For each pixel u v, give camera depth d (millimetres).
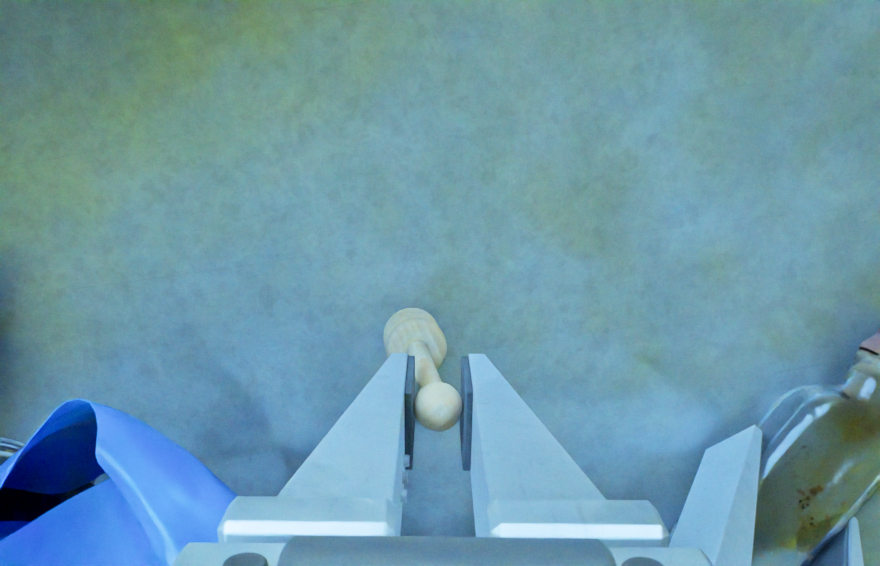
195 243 303
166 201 297
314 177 298
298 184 299
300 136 293
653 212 311
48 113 285
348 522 135
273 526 135
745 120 302
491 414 195
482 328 321
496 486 158
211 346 316
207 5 278
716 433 343
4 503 316
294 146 294
